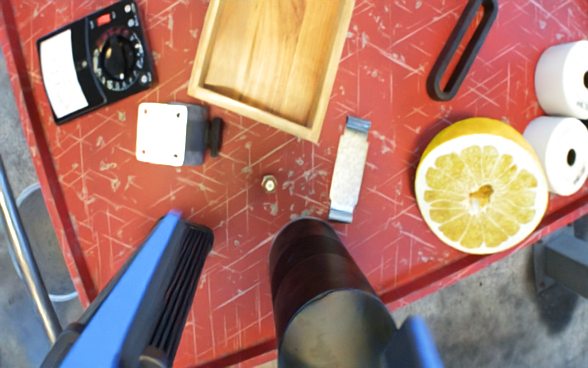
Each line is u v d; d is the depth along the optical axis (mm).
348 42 444
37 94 423
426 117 466
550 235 1318
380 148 467
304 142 458
